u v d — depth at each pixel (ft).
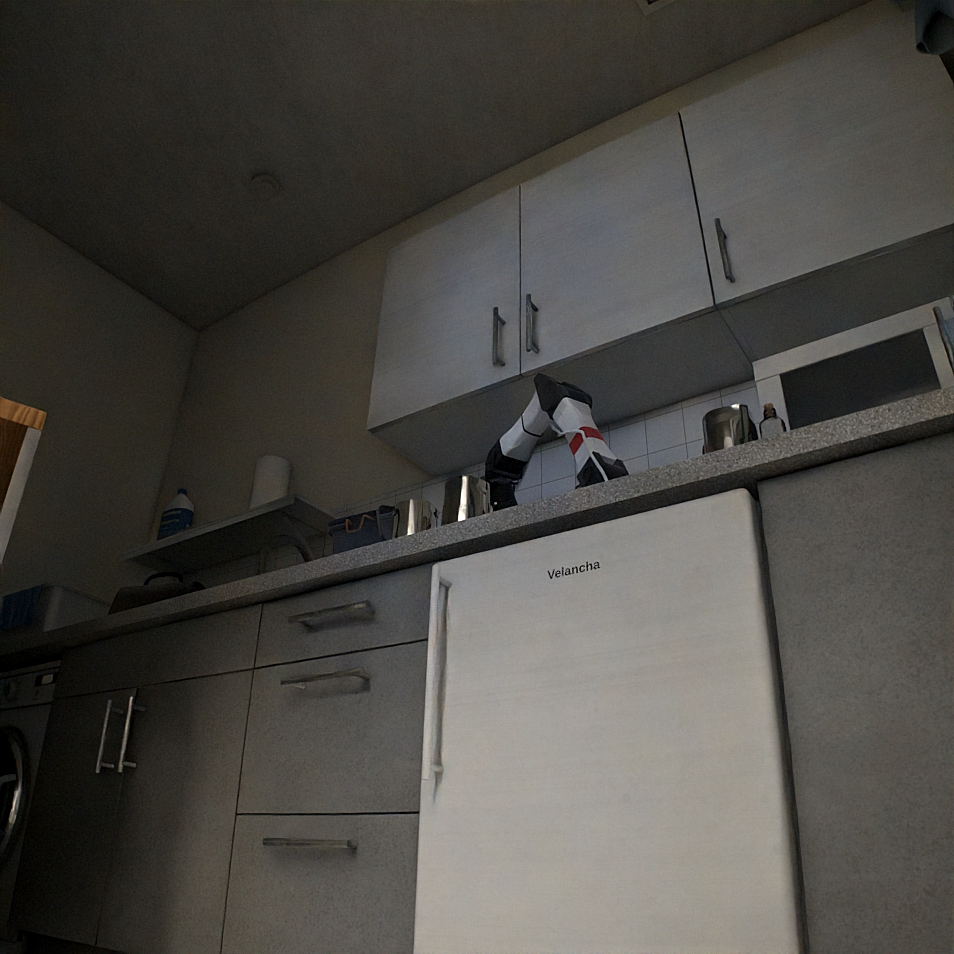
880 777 2.900
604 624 3.728
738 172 5.726
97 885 5.264
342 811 4.313
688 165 6.050
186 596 5.749
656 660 3.506
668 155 6.220
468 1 7.249
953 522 3.118
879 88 5.282
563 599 3.912
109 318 10.577
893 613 3.121
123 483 10.194
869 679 3.074
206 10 7.303
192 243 10.246
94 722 6.058
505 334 6.442
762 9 7.166
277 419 9.683
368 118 8.508
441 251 7.409
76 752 6.049
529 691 3.809
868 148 5.141
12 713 7.118
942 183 4.711
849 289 5.156
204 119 8.487
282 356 10.214
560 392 5.373
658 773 3.287
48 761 6.245
